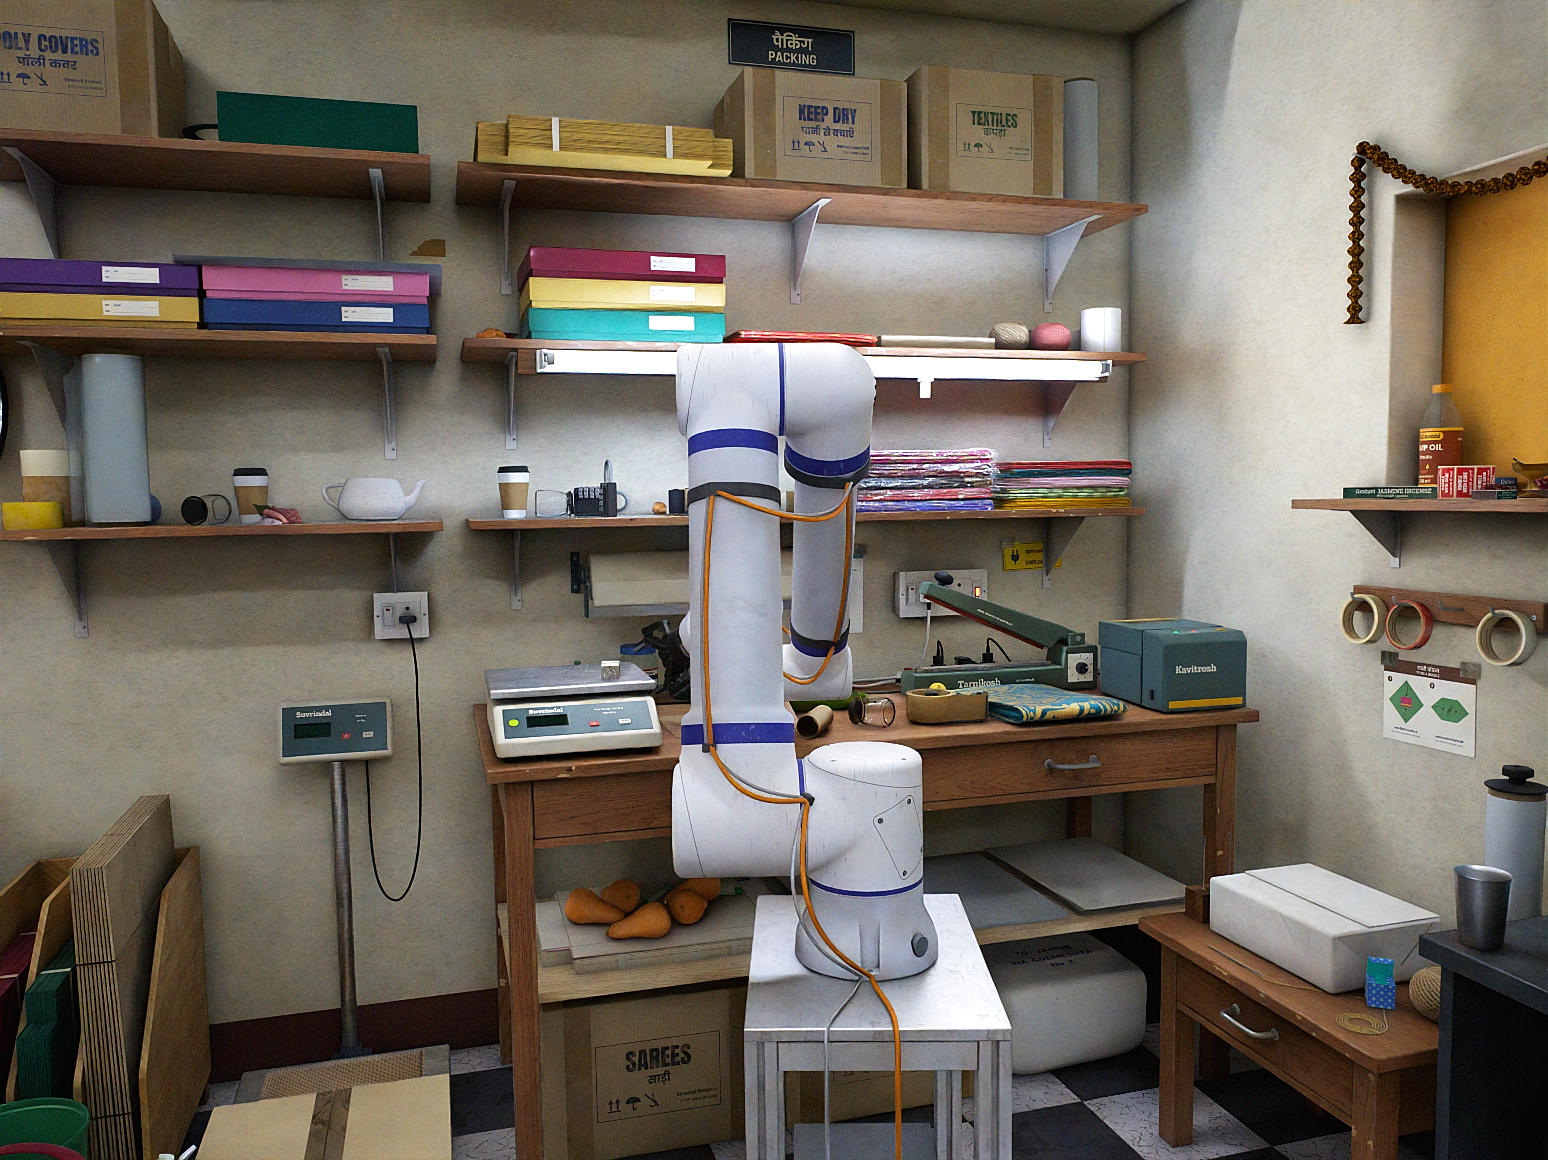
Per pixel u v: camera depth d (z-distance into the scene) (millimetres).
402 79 2409
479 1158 2161
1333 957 1831
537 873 2609
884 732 2156
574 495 2465
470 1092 2400
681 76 2569
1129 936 3022
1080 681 2568
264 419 2383
